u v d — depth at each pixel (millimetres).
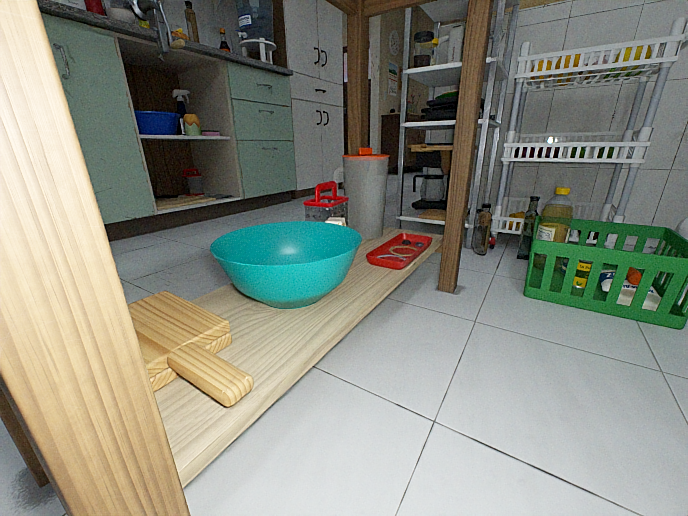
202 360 311
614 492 369
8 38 98
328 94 2511
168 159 1907
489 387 530
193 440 264
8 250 107
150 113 1472
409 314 761
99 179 1261
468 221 1260
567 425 457
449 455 414
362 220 972
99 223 128
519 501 360
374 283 562
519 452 418
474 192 1170
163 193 1917
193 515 350
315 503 360
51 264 117
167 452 175
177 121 1626
